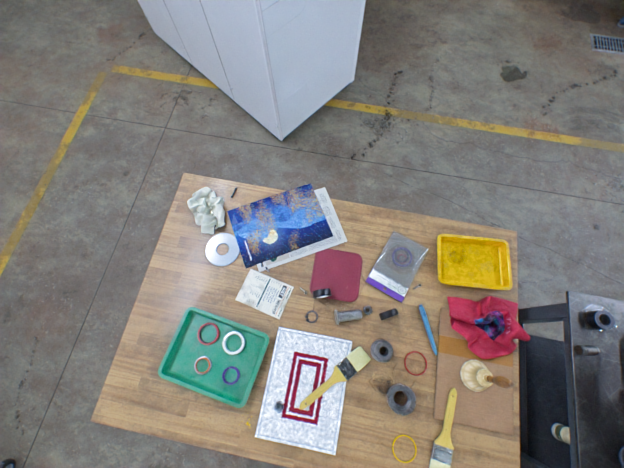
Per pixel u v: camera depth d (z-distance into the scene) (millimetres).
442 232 953
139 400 805
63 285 1764
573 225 1881
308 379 816
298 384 812
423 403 803
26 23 2419
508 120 2127
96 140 2075
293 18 1372
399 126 2111
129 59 2302
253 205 980
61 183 1972
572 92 2204
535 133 2092
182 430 783
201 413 795
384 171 2000
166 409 798
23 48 2336
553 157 2033
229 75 1864
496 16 2444
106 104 2170
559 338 1672
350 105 2166
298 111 1925
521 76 2250
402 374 825
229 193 995
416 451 767
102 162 2021
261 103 1814
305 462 761
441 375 820
